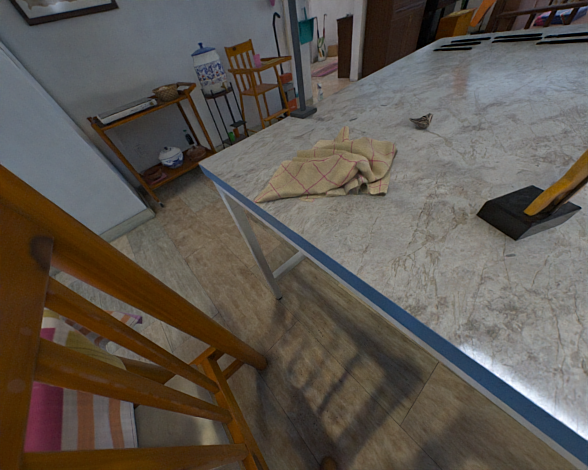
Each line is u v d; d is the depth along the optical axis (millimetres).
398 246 243
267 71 2542
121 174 2065
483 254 216
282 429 778
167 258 1535
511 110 397
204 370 561
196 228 1710
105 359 430
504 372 153
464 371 181
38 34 1408
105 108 1788
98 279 274
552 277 189
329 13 5223
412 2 2994
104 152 1924
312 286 1151
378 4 2898
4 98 1136
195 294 1269
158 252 1601
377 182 322
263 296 1169
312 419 781
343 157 322
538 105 390
